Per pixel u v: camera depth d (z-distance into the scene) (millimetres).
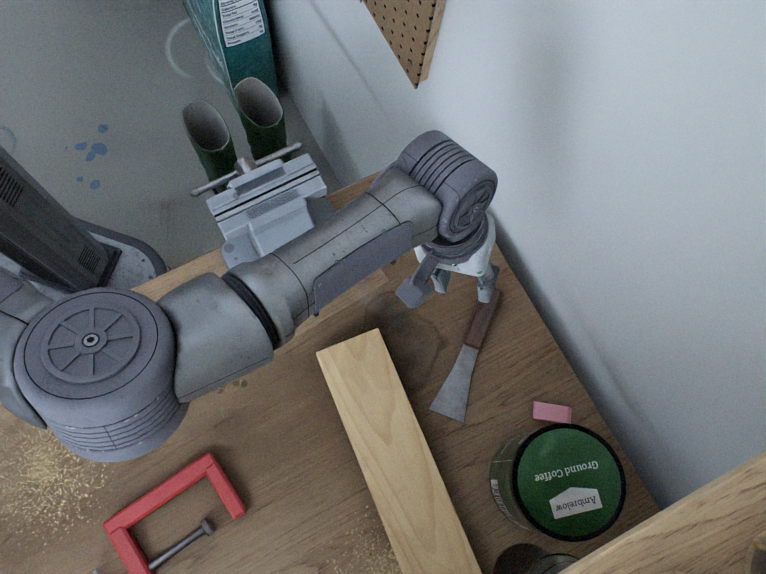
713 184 612
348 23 1286
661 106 625
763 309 631
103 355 466
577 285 935
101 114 2014
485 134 974
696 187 633
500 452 934
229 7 1594
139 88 2039
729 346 701
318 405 967
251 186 903
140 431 488
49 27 2066
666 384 849
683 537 565
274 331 521
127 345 471
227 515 927
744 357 689
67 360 461
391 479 913
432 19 911
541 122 822
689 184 640
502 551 938
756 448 746
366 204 569
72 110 2011
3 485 920
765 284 614
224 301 504
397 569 924
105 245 1649
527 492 823
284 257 535
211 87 2054
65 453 933
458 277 1023
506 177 977
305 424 960
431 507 908
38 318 482
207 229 1954
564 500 823
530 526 852
